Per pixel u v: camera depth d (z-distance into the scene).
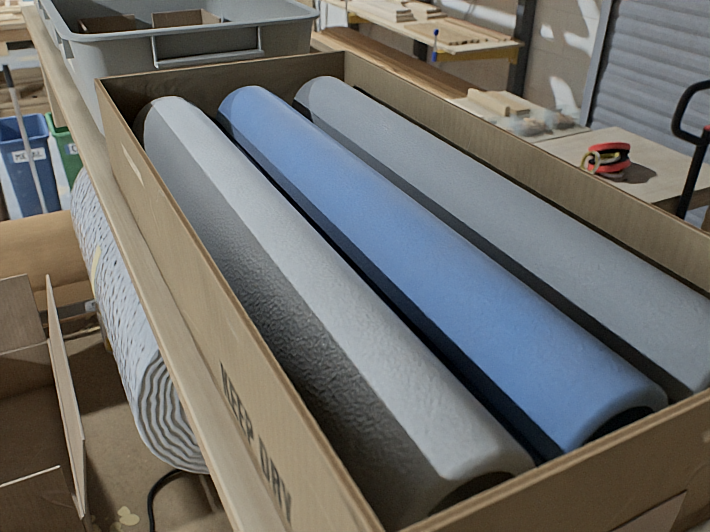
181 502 1.056
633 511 0.249
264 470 0.295
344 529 0.205
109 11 0.910
